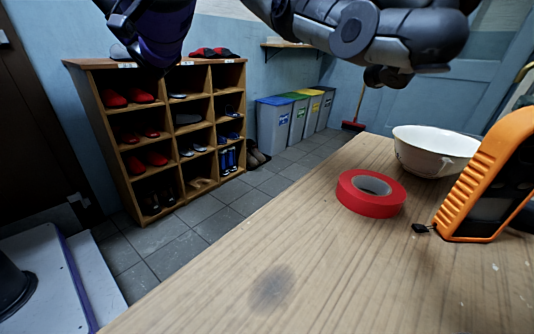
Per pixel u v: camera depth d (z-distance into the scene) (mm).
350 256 181
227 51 1361
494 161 157
